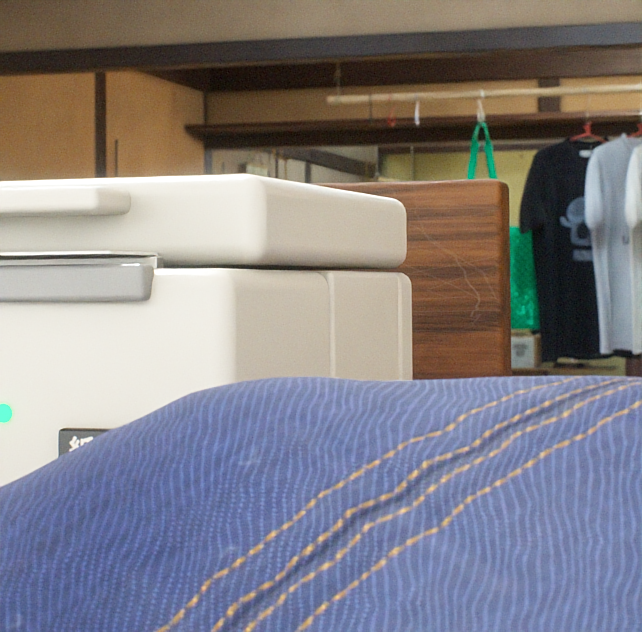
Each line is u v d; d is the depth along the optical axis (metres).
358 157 12.576
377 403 0.271
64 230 0.405
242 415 0.270
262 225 0.393
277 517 0.251
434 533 0.244
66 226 0.405
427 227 0.631
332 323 0.440
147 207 0.399
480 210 0.626
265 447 0.263
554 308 5.863
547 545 0.237
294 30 6.105
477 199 0.626
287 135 9.192
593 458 0.251
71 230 0.404
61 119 7.510
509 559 0.237
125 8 6.270
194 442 0.266
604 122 8.772
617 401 0.263
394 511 0.249
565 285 5.947
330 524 0.248
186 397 0.279
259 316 0.388
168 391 0.374
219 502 0.254
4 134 6.968
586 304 5.982
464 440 0.260
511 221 13.826
